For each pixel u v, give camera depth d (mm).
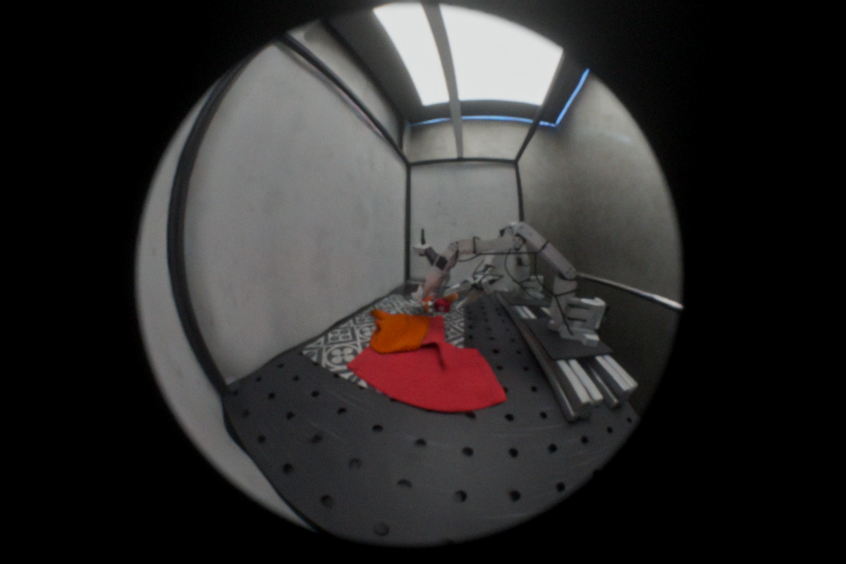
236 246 138
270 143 139
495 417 118
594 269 470
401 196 712
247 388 110
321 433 95
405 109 710
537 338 205
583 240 559
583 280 568
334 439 92
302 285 265
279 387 139
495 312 440
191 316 61
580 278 598
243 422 60
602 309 131
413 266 841
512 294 476
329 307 349
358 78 342
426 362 234
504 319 386
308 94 144
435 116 773
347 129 298
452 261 329
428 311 427
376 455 83
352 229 412
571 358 132
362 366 219
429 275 350
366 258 489
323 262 325
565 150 503
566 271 178
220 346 102
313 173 248
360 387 183
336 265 369
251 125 89
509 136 669
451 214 723
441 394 164
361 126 348
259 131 108
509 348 254
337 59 187
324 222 314
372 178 470
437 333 311
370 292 526
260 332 179
